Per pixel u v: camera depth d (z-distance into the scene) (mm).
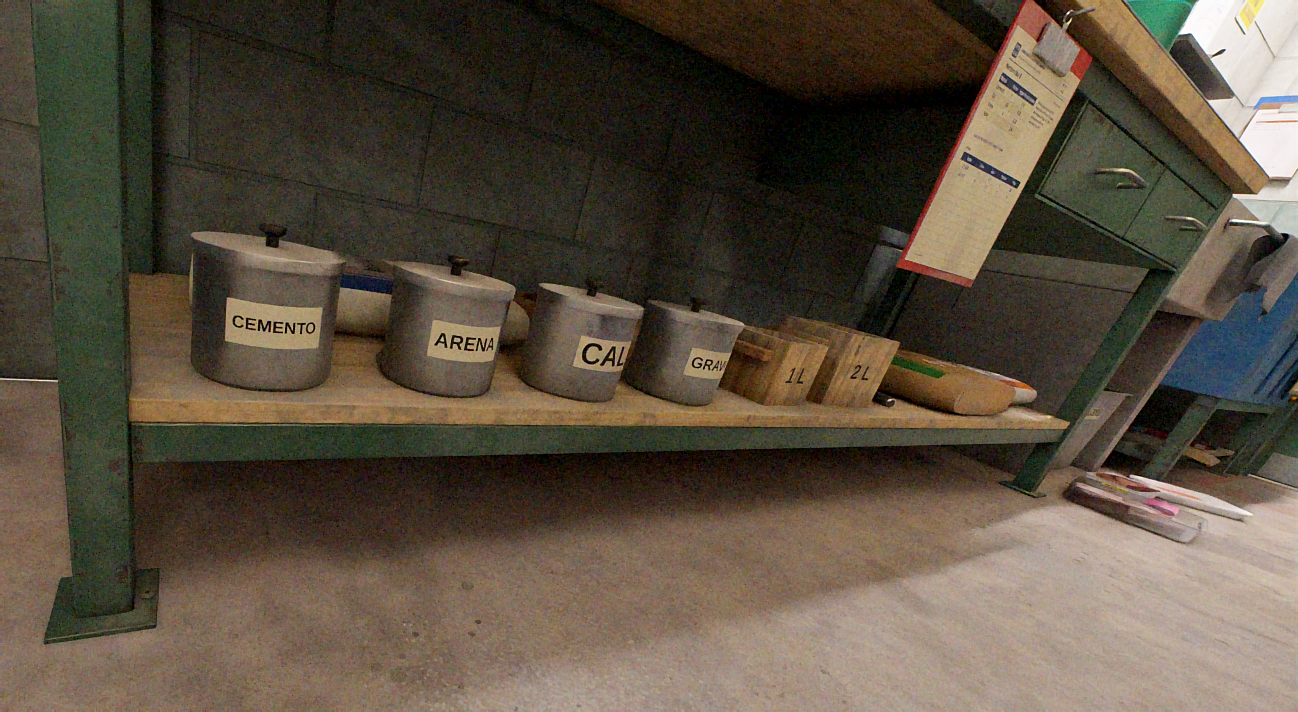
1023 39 670
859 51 964
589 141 1198
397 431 568
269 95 913
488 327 593
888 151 1081
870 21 851
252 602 564
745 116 1350
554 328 681
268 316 487
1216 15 2103
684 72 1133
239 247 478
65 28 334
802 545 947
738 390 933
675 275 1467
